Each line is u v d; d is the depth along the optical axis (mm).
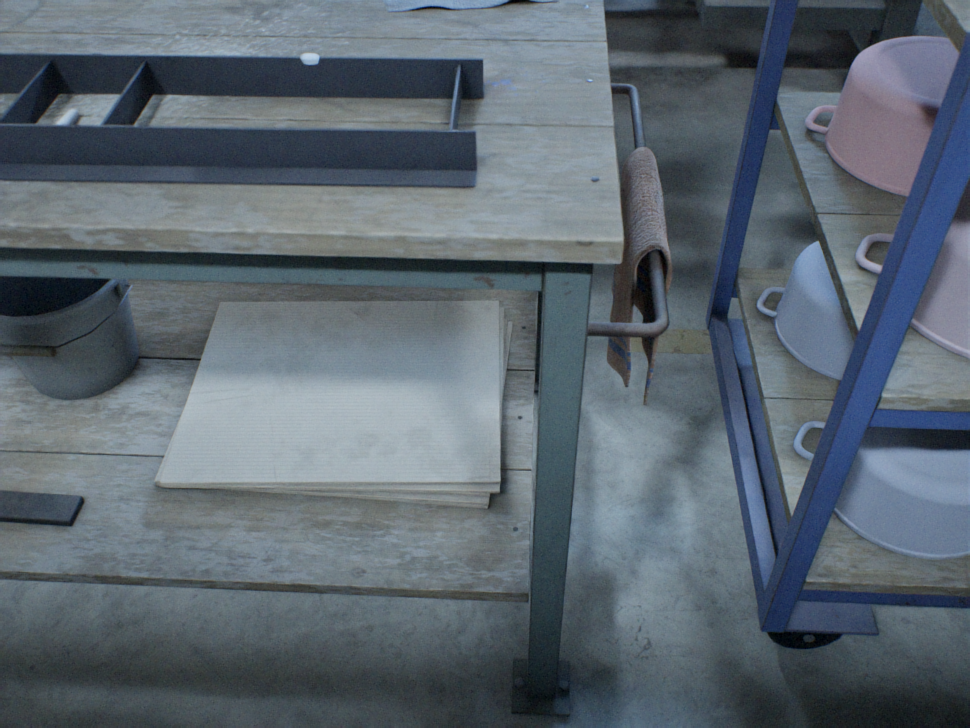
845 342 1313
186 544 1198
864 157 1143
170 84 868
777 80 1289
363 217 726
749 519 1274
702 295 1904
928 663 1305
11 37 973
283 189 757
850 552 1134
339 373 1384
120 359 1388
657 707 1262
